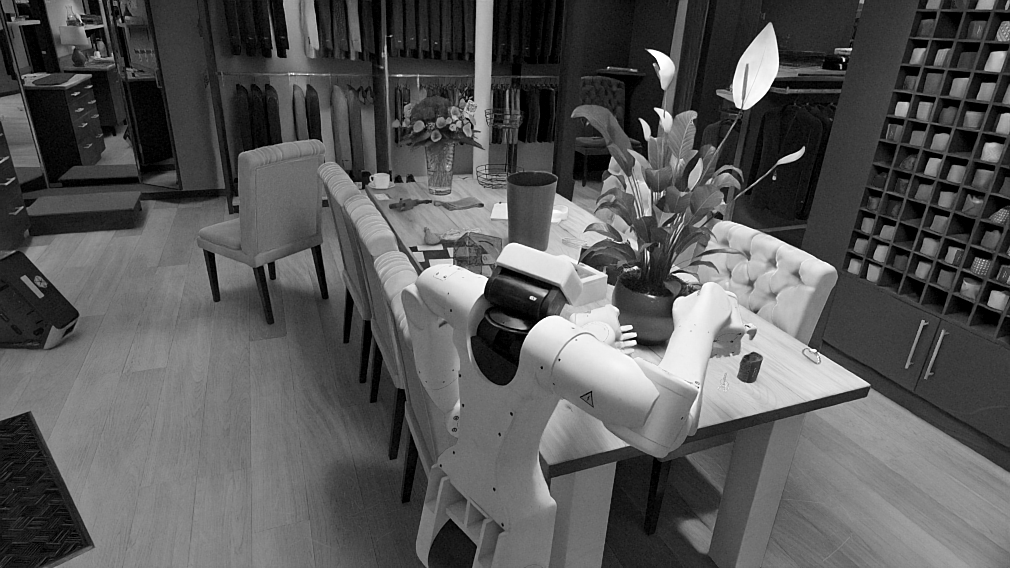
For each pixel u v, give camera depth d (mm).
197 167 5453
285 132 5569
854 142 3005
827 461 2529
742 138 4374
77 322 3324
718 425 1481
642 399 747
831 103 4172
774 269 2088
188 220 4949
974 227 2489
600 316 1249
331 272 4106
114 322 3344
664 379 754
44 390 2741
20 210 4229
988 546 2144
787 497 2324
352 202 2322
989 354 2490
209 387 2819
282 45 4797
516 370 877
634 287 1744
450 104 3051
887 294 2882
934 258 2655
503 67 6101
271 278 3937
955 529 2212
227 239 3314
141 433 2500
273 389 2828
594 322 1222
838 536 2156
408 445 2115
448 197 3180
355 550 2008
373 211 2178
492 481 937
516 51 5522
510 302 893
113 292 3683
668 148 1660
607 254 1804
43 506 2108
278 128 5037
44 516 2072
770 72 1505
